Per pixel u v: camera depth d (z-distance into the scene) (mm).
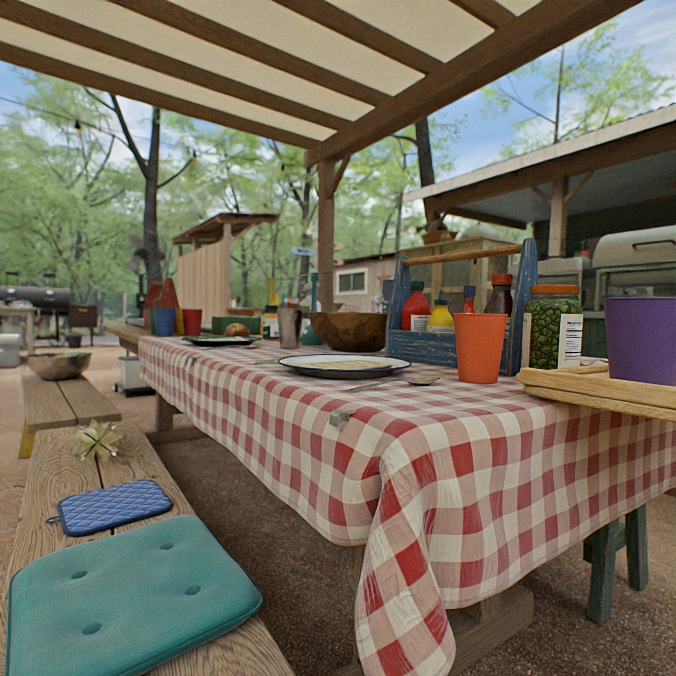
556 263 2872
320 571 1420
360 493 439
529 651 1118
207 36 2966
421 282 1055
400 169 16553
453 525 426
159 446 2668
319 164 4740
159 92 3952
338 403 530
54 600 550
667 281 2382
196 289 8337
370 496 440
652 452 731
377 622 387
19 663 461
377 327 1159
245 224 8206
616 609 1289
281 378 709
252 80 3701
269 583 1355
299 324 1312
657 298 502
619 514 668
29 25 2927
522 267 812
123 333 2096
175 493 951
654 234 2435
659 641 1176
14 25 3103
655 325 508
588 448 608
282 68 3290
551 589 1365
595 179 5245
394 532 388
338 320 1154
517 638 1159
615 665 1090
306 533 1655
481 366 709
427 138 6789
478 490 450
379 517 401
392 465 402
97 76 3679
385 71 3471
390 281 10635
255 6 2800
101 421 1635
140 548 673
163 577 603
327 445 496
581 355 2637
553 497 557
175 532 721
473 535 433
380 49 3037
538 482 531
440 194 6039
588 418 601
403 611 378
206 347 1303
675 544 1666
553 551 554
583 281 2798
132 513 835
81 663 457
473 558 437
